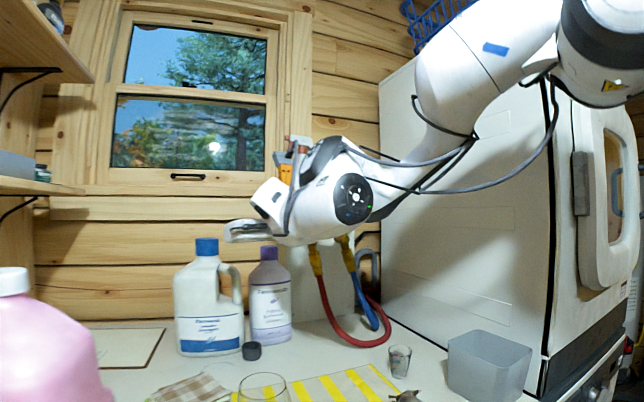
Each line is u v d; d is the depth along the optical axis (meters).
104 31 0.714
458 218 0.625
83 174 0.691
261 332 0.655
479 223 0.569
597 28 0.150
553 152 0.417
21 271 0.190
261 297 0.657
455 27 0.268
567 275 0.420
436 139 0.357
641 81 0.172
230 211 0.846
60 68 0.498
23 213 0.578
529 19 0.221
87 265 0.711
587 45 0.166
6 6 0.280
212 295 0.593
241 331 0.628
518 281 0.477
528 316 0.451
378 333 0.738
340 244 0.824
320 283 0.712
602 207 0.418
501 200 0.519
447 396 0.443
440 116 0.319
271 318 0.664
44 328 0.183
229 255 0.872
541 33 0.225
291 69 0.935
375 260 1.016
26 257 0.585
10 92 0.450
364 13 1.104
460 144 0.359
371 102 1.084
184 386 0.448
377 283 1.082
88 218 0.678
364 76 1.090
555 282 0.409
